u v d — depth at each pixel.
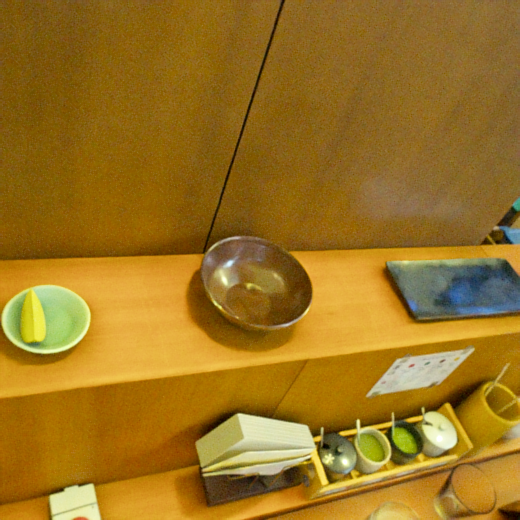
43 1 0.445
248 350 0.662
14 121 0.517
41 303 0.603
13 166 0.554
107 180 0.604
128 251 0.702
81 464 0.713
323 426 0.896
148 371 0.602
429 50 0.606
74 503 0.741
